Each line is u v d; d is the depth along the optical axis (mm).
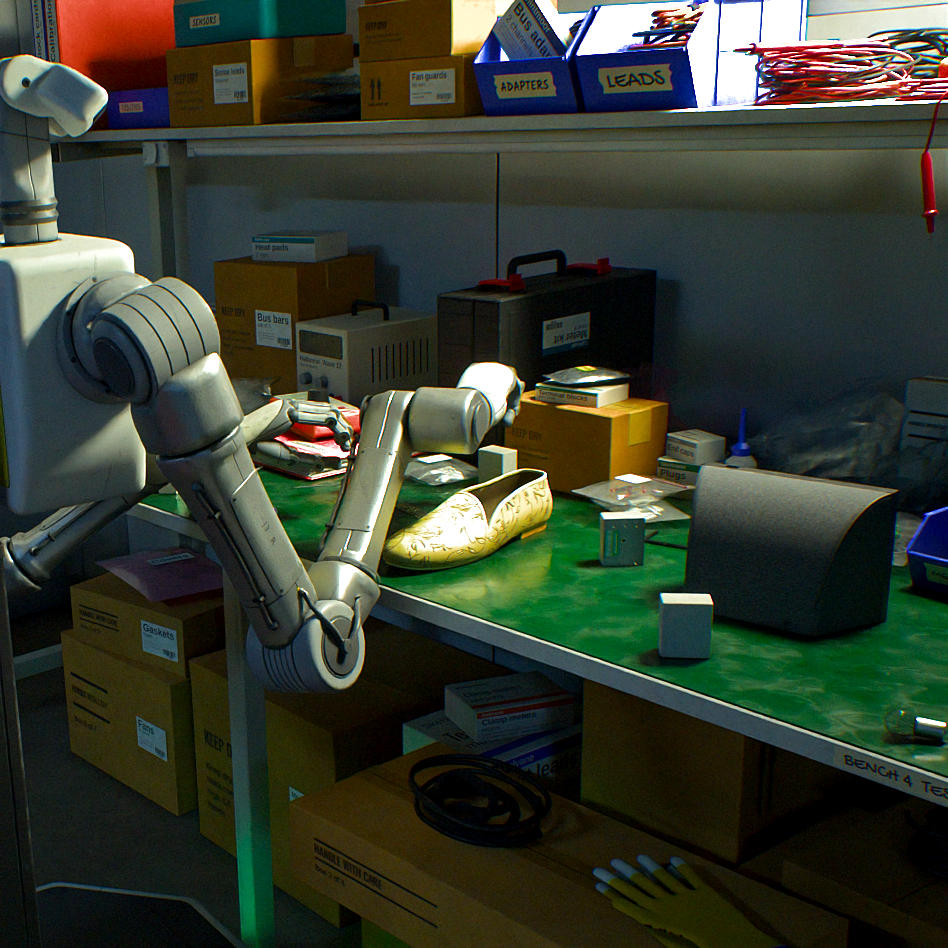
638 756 1926
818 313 2073
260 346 2744
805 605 1444
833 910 1660
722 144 1813
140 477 1622
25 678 3616
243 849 2256
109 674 2970
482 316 2087
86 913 2078
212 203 3212
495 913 1604
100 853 2758
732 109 1764
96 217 3620
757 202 2114
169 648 2824
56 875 2693
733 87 1853
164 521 2060
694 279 2231
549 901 1614
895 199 1945
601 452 1913
